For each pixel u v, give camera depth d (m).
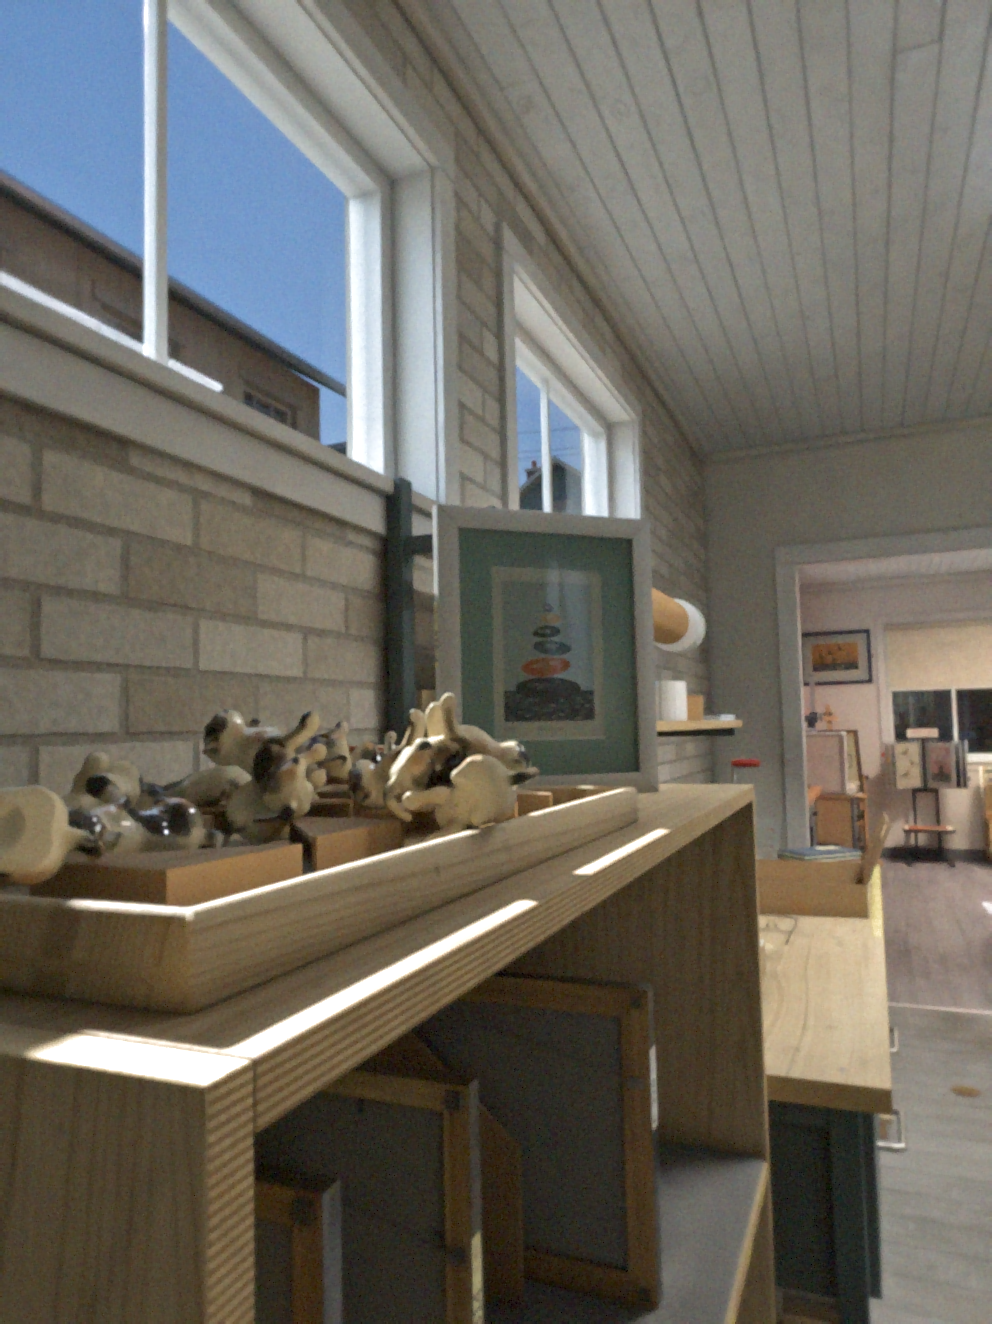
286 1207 0.423
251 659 1.179
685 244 2.584
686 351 3.327
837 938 1.924
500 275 2.054
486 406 1.965
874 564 7.979
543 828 0.541
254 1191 0.431
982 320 3.121
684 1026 1.176
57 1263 0.223
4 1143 0.232
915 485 4.218
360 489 1.428
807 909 2.156
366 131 1.643
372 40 1.561
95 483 0.952
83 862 0.363
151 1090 0.214
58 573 0.903
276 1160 0.592
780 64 1.885
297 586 1.281
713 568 4.563
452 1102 0.537
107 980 0.272
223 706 1.123
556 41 1.804
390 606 1.488
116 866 0.349
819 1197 1.230
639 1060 0.857
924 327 3.167
